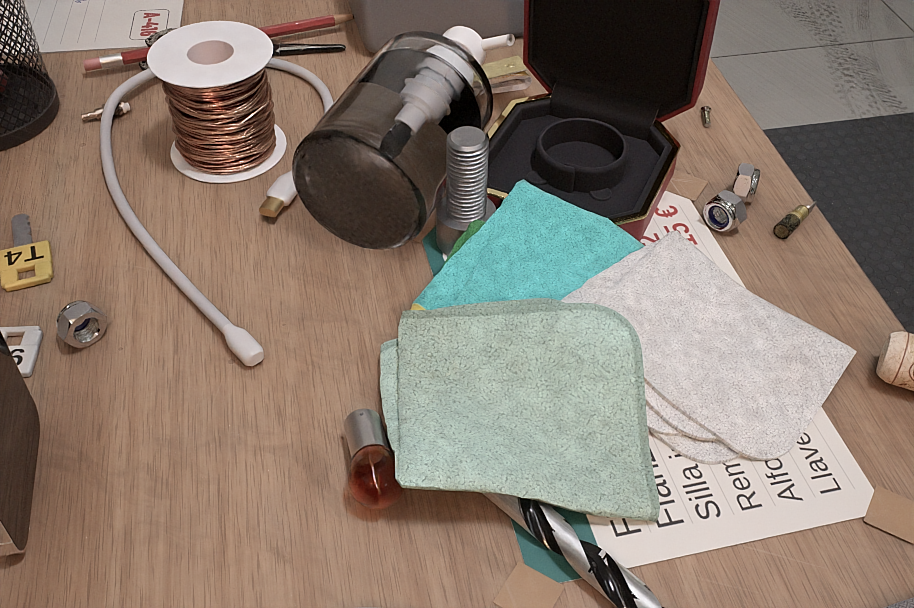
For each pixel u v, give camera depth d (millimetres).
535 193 477
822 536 379
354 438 390
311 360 440
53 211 511
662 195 522
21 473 376
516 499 374
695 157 551
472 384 413
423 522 382
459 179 458
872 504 388
